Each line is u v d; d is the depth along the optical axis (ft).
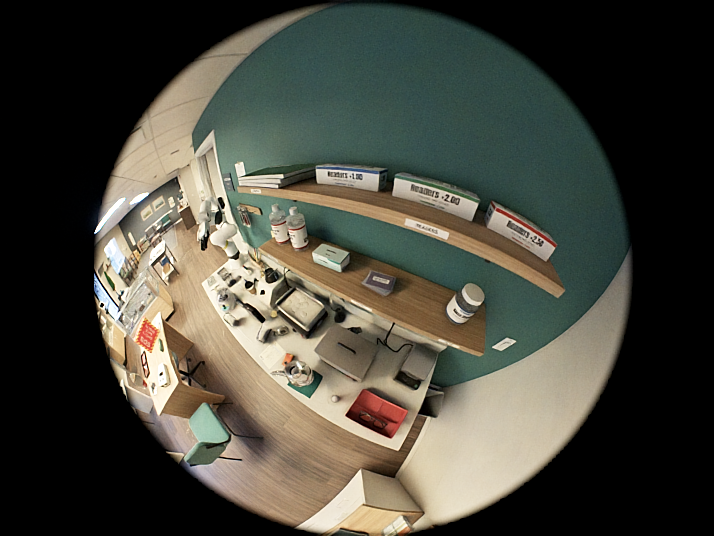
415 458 2.100
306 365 1.920
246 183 1.274
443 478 0.839
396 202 0.855
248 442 2.071
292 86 0.846
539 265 0.536
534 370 1.152
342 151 1.254
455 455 1.255
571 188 0.365
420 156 1.001
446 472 0.959
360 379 1.838
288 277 3.611
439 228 0.694
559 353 0.808
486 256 0.638
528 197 0.703
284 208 2.193
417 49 0.315
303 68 0.652
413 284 1.667
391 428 1.543
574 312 0.704
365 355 1.965
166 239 10.596
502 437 0.788
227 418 2.456
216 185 4.387
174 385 1.242
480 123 0.596
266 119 1.242
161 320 2.324
